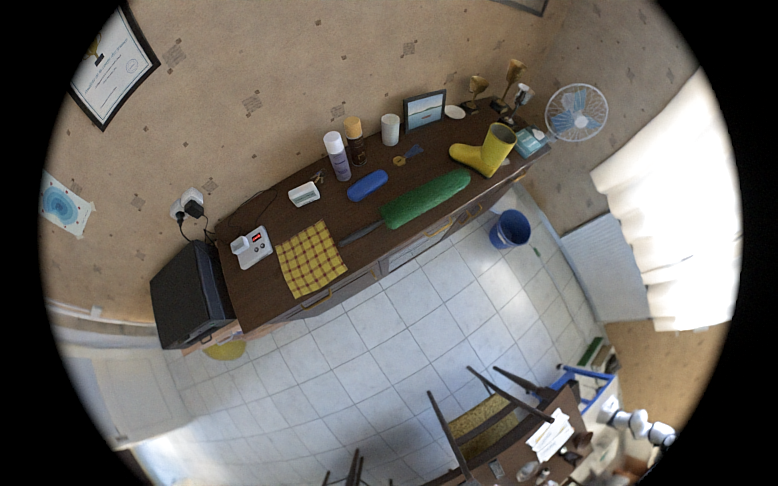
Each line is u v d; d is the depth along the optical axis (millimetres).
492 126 559
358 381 1186
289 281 588
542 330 1277
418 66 591
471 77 705
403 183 709
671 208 352
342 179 699
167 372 953
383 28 403
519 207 1648
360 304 1376
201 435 778
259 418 1004
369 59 487
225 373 1116
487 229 1572
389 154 754
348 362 1233
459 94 833
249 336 1036
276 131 539
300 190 614
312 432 1008
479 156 659
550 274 1412
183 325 440
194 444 684
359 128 572
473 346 1268
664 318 431
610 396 486
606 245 957
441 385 1173
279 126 531
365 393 1154
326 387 1159
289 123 544
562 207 1325
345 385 1172
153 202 370
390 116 683
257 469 753
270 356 1214
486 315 1343
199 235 637
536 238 1548
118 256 319
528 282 1419
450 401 1125
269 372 1168
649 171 462
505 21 472
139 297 525
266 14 224
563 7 363
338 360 1236
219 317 513
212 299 524
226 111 374
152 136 248
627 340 858
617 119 573
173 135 301
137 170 261
